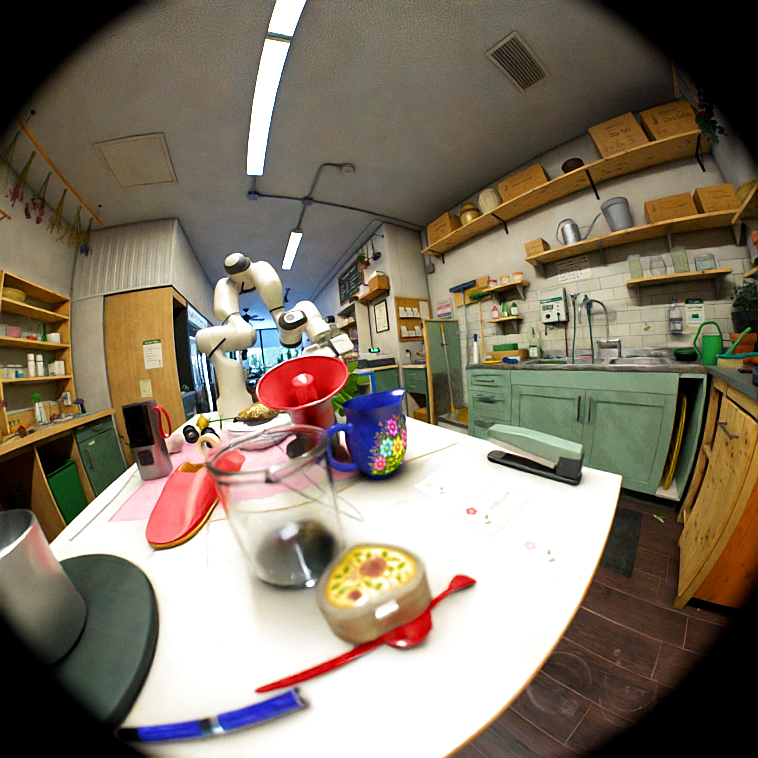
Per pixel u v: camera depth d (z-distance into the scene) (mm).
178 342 2191
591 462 1012
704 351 423
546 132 941
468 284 2317
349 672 68
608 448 916
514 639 70
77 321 1170
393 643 82
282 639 88
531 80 529
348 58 559
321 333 799
